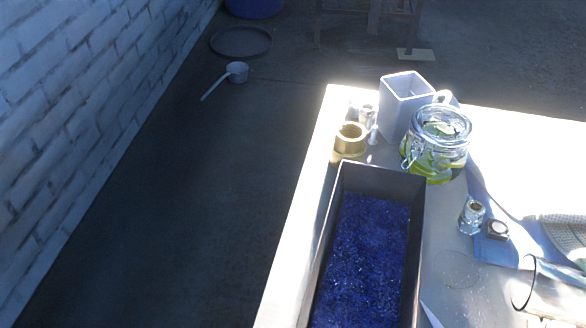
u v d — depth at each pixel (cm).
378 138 78.4
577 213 63.0
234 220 151.7
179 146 178.5
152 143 179.5
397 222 63.3
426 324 53.5
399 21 262.3
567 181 68.0
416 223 60.4
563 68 227.6
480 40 247.4
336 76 218.0
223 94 205.1
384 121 76.9
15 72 111.8
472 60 231.6
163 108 196.5
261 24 256.1
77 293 130.7
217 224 150.3
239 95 204.8
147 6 178.3
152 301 129.3
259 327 52.8
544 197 66.1
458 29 256.5
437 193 69.1
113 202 156.3
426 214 66.0
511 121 81.9
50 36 123.4
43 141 125.3
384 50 237.3
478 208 61.7
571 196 65.4
